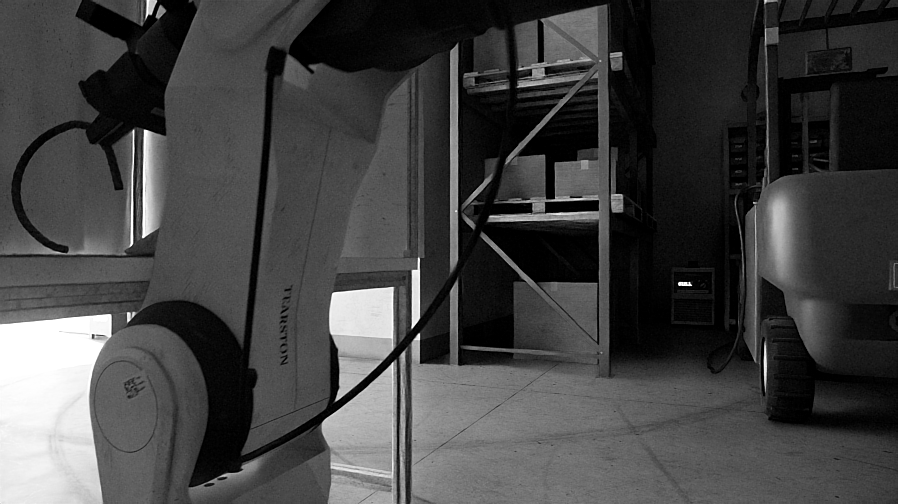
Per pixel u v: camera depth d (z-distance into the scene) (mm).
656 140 6033
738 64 6009
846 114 2656
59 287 542
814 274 2146
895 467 1880
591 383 3239
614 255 6527
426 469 1910
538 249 6576
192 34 404
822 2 5686
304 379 473
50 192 1411
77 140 1468
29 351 4239
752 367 3689
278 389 442
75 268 547
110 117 655
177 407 389
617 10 3861
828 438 2205
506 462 1977
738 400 2826
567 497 1681
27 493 1666
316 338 490
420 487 1757
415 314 3865
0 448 2059
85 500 1629
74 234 1461
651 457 2018
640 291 6405
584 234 5868
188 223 441
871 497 1644
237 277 422
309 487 501
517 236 5018
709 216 6117
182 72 407
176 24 619
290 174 419
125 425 396
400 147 1362
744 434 2273
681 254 6230
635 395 2948
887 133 2598
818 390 3022
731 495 1681
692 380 3305
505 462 1977
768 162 2652
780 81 4065
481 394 2980
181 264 444
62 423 2393
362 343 4037
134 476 392
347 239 1407
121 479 397
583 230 5150
